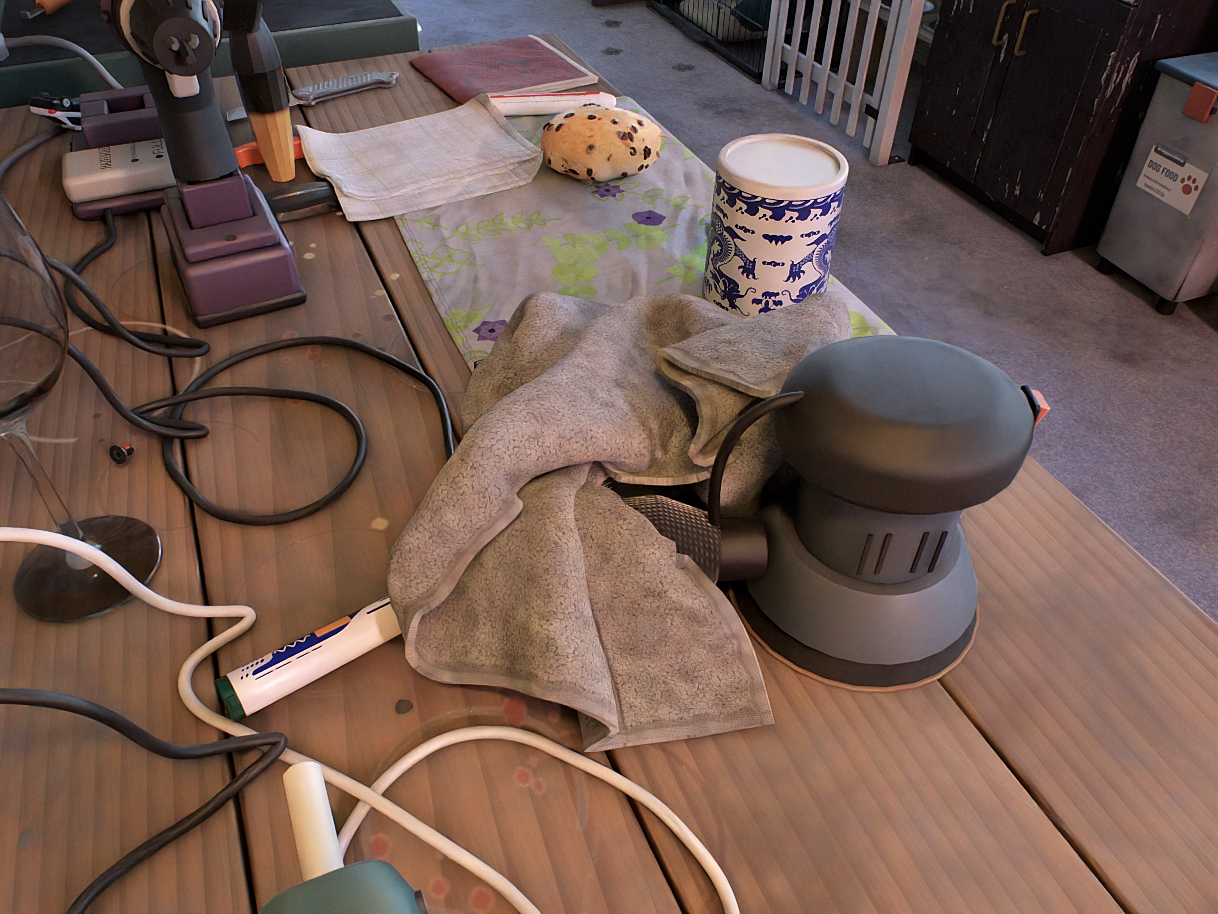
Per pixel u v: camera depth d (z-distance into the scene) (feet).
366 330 2.040
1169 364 6.947
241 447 1.755
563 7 12.835
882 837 1.216
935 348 1.285
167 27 1.484
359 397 1.869
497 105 2.833
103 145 2.423
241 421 1.810
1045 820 1.235
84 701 1.060
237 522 1.599
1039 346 7.088
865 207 8.682
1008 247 8.184
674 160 2.665
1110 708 1.365
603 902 1.151
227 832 1.206
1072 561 1.576
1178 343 7.145
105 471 1.699
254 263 1.991
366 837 1.207
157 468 1.707
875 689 1.375
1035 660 1.426
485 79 3.065
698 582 1.309
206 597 1.532
